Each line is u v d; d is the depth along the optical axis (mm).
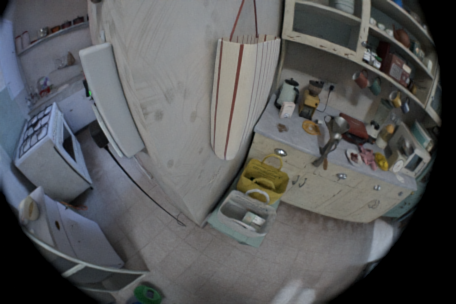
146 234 746
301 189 801
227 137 279
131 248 576
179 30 155
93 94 126
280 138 716
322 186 664
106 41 143
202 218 704
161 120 182
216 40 229
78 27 1377
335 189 598
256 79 232
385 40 295
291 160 752
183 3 141
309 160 666
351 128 584
